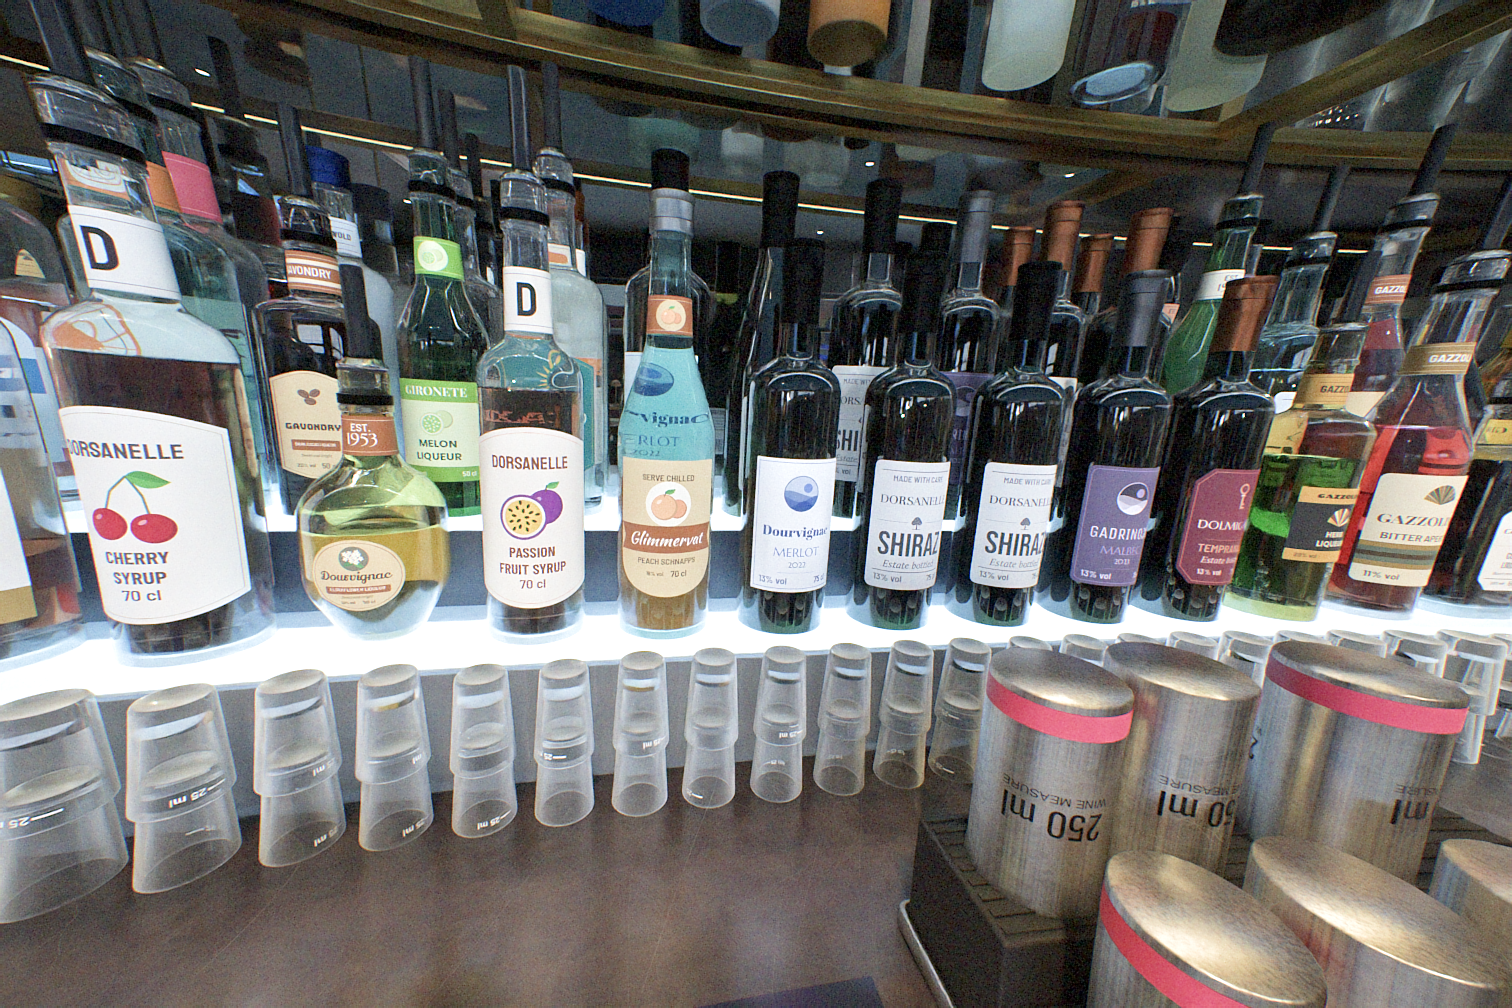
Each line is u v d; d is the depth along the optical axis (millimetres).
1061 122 644
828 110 615
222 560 390
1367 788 301
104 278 355
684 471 426
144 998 306
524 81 382
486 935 328
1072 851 267
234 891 356
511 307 400
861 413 542
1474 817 499
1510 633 634
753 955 323
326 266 455
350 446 398
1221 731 273
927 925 321
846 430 550
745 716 471
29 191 492
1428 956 219
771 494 450
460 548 492
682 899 353
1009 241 655
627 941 327
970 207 546
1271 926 220
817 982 312
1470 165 781
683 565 443
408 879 361
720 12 509
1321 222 632
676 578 443
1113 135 668
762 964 319
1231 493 532
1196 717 273
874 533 484
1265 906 243
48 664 391
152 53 485
